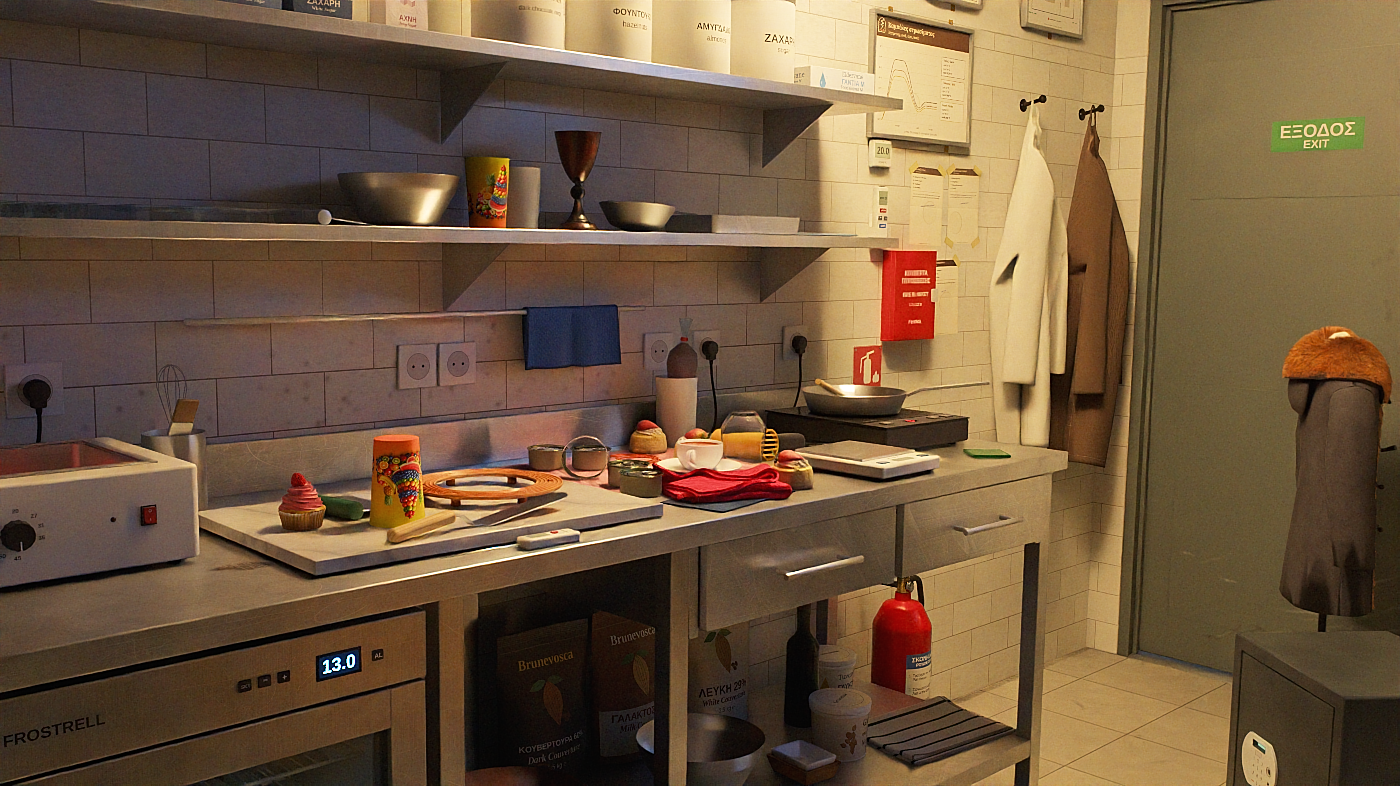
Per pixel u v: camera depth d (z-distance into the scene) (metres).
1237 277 3.964
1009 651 4.038
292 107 2.243
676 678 2.078
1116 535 4.265
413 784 1.738
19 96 1.943
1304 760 2.580
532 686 2.532
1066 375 4.002
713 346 2.965
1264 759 2.720
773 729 2.916
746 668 2.941
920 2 3.427
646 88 2.649
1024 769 2.888
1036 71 3.840
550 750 2.546
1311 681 2.553
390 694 1.701
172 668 1.493
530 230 2.295
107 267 2.054
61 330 2.015
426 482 2.110
